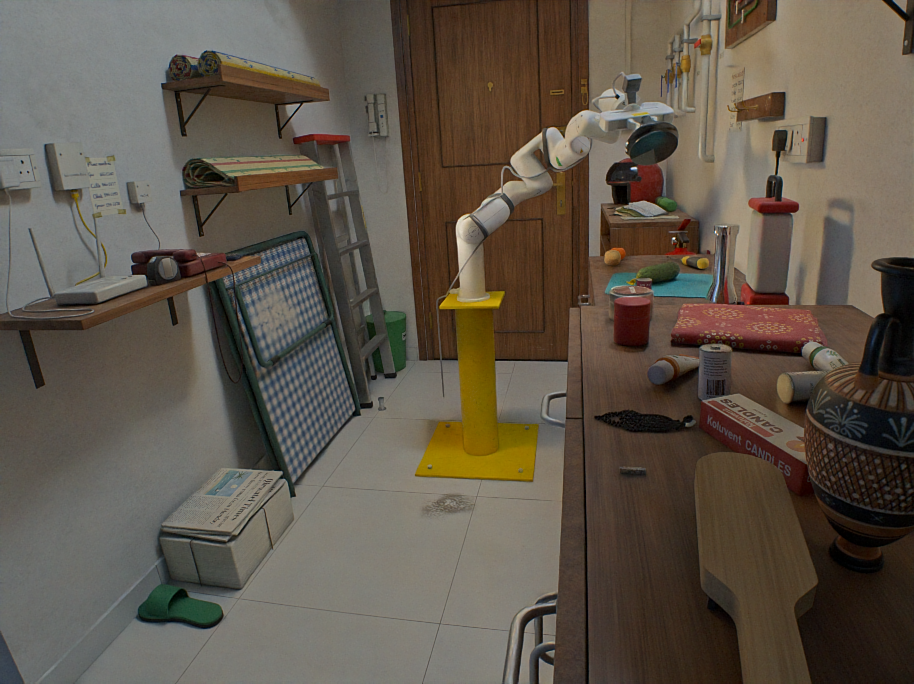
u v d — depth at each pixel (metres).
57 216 1.311
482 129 2.970
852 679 0.277
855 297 0.907
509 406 2.742
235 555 1.599
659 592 0.350
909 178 0.744
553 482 2.087
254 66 1.806
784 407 0.581
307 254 2.487
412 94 2.975
